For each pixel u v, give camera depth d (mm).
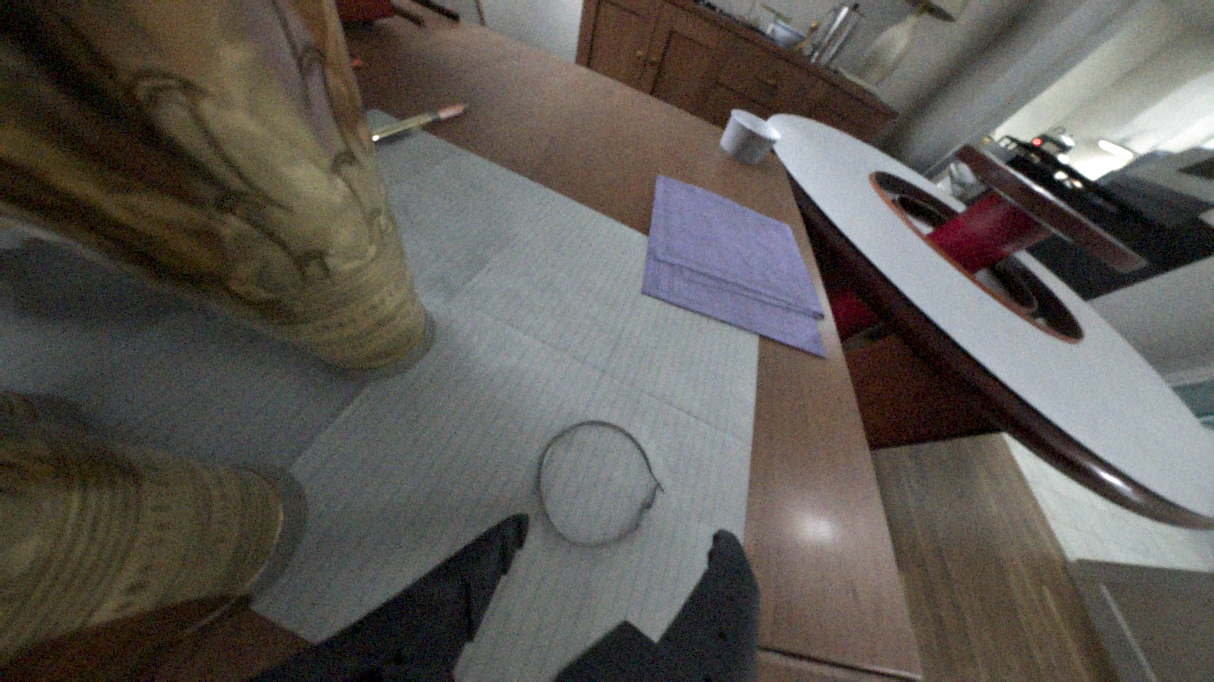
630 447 140
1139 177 972
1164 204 822
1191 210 733
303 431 106
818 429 179
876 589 134
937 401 718
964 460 1295
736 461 151
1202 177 787
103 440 51
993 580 984
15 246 106
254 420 103
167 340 108
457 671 85
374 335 98
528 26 1514
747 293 227
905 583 888
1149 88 2655
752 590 57
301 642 79
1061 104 3216
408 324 113
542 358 152
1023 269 731
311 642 79
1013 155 919
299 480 98
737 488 143
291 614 81
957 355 351
